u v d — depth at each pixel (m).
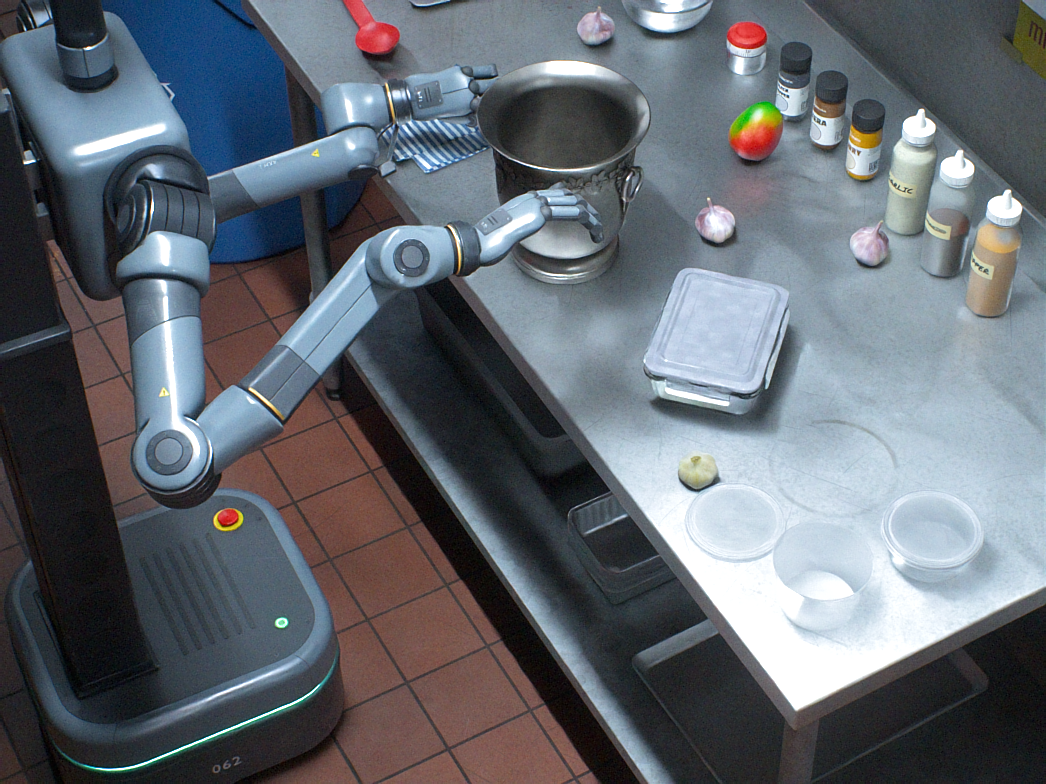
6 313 2.618
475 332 3.698
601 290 2.837
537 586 3.307
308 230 3.618
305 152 2.897
